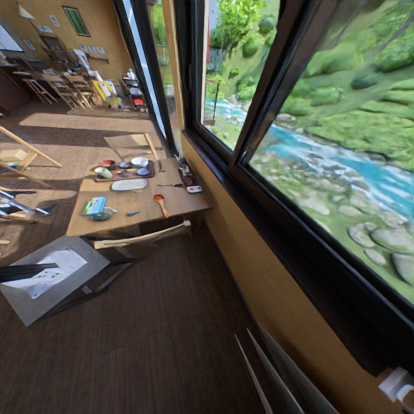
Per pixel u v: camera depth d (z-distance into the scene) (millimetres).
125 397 626
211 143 621
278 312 466
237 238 599
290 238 315
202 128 661
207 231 1285
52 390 624
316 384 394
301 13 162
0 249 1030
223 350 754
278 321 494
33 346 711
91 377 657
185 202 677
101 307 841
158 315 836
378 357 207
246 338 795
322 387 368
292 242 308
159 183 765
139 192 702
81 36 3820
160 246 1140
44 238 1115
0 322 762
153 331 785
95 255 669
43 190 1487
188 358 723
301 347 400
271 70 215
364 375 227
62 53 3995
